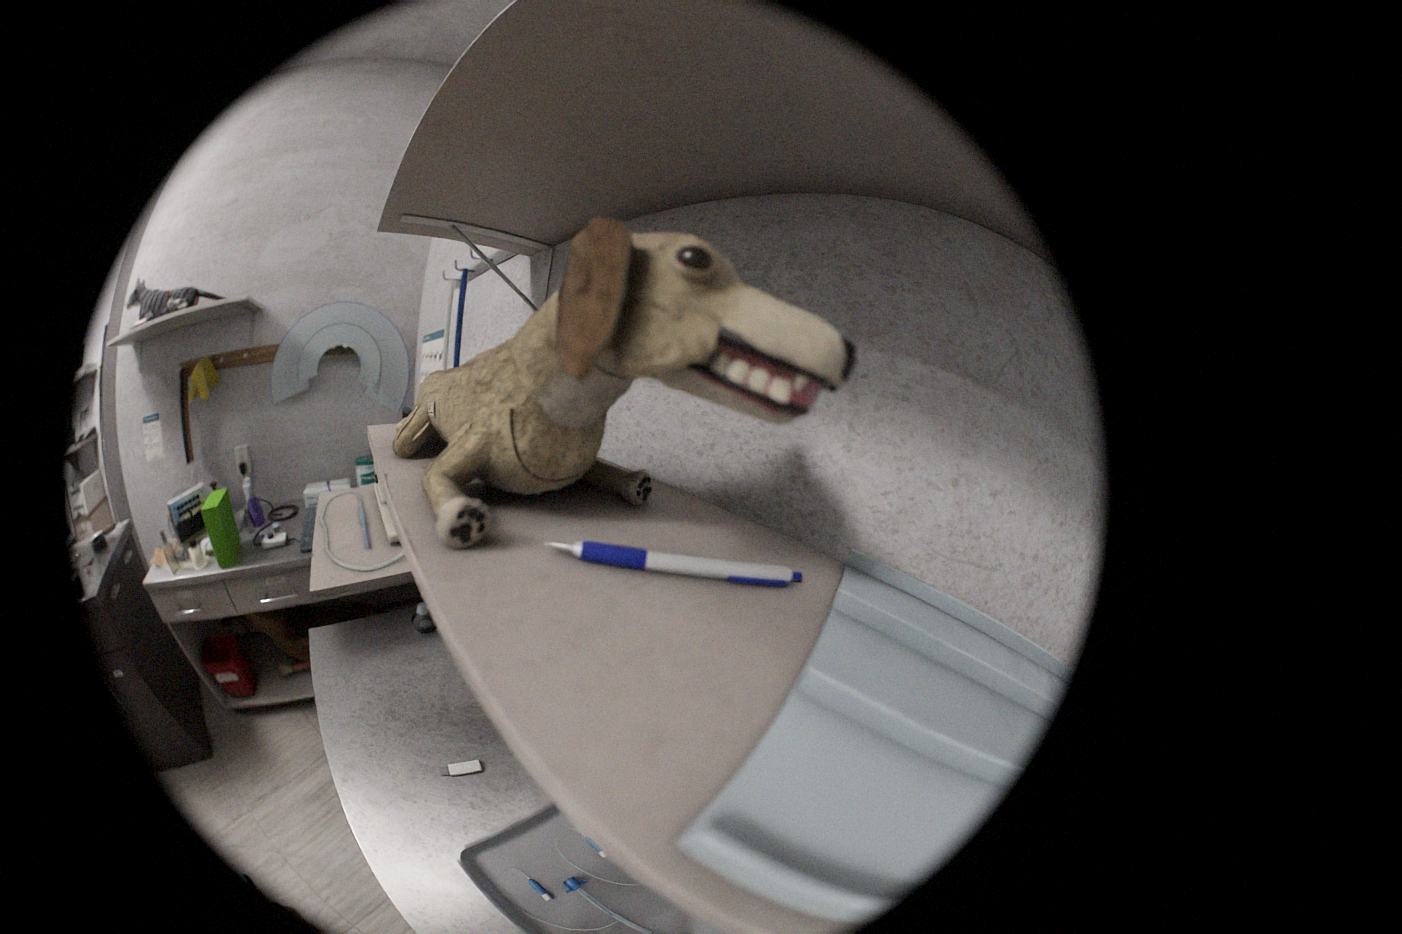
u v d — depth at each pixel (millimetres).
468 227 347
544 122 138
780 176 151
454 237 385
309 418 1023
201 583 472
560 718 81
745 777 57
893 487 172
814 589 156
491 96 99
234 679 585
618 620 128
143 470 397
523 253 473
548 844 208
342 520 643
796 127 84
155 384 376
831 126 64
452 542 159
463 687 425
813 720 72
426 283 1103
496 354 185
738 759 66
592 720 82
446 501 173
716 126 116
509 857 182
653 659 108
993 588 92
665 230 285
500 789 275
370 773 237
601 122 136
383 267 994
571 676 98
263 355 775
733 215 223
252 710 638
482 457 193
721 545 203
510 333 568
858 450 192
